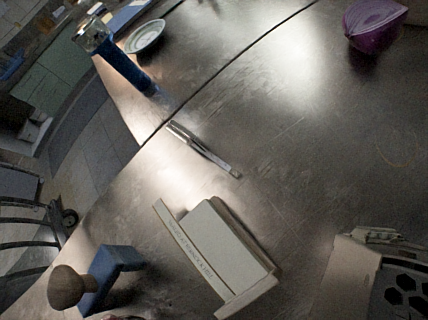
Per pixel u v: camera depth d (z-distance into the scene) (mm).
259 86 249
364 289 60
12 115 1976
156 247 229
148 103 303
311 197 193
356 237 123
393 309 50
